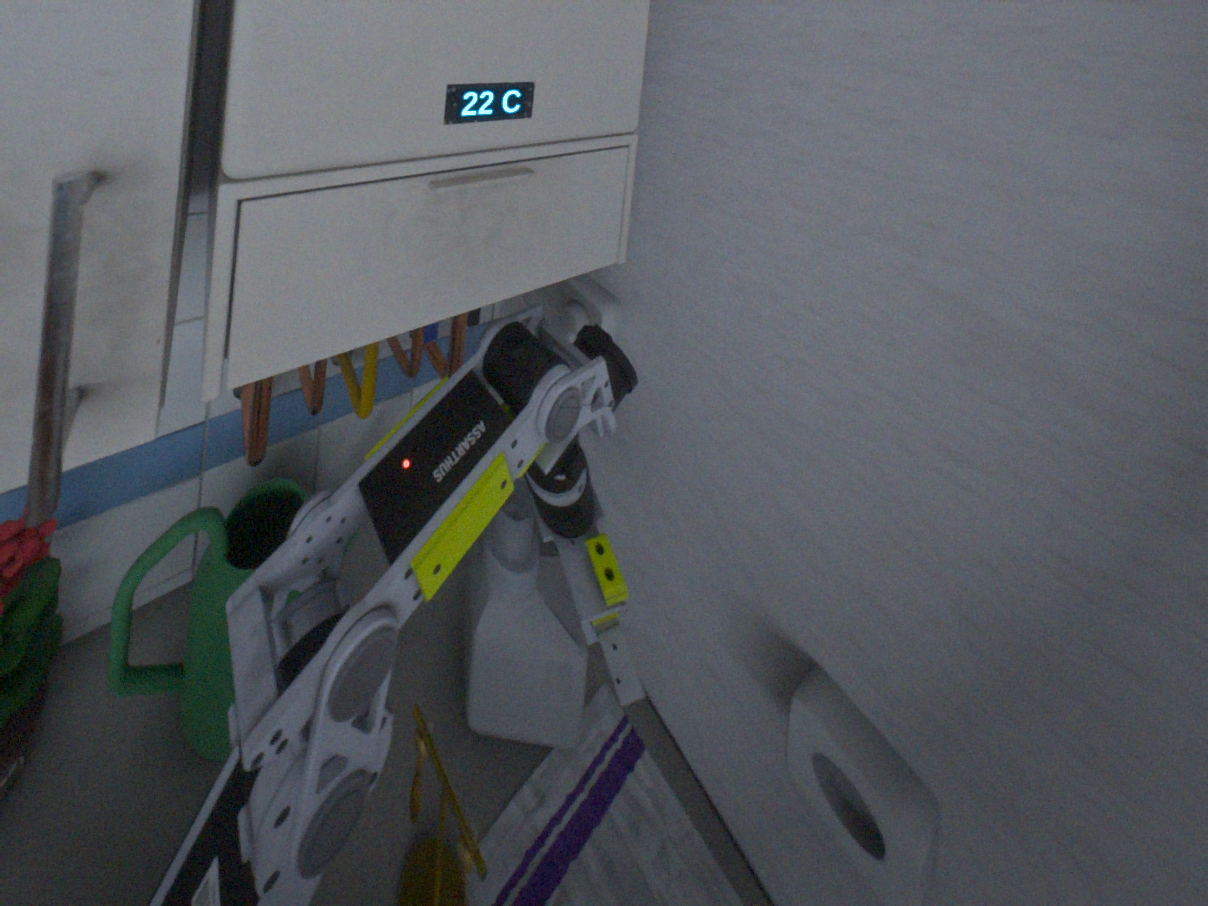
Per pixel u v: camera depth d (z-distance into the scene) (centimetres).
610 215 41.3
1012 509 27.5
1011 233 28.3
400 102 29.8
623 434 51.9
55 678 44.8
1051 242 27.0
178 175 23.7
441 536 26.4
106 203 22.2
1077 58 26.7
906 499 31.5
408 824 38.4
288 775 22.5
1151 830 22.9
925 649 30.2
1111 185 25.4
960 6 31.0
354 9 27.9
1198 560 22.4
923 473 30.9
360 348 61.8
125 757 40.6
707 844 38.5
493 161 34.3
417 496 28.6
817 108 37.8
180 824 37.6
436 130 31.2
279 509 53.2
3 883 34.6
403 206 30.8
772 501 38.5
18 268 20.7
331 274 28.5
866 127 34.9
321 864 22.2
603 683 47.2
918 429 31.2
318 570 28.6
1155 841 22.8
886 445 32.6
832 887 33.3
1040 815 25.8
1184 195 23.5
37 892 34.3
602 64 39.1
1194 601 22.4
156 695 44.2
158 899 24.4
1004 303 28.4
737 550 40.6
